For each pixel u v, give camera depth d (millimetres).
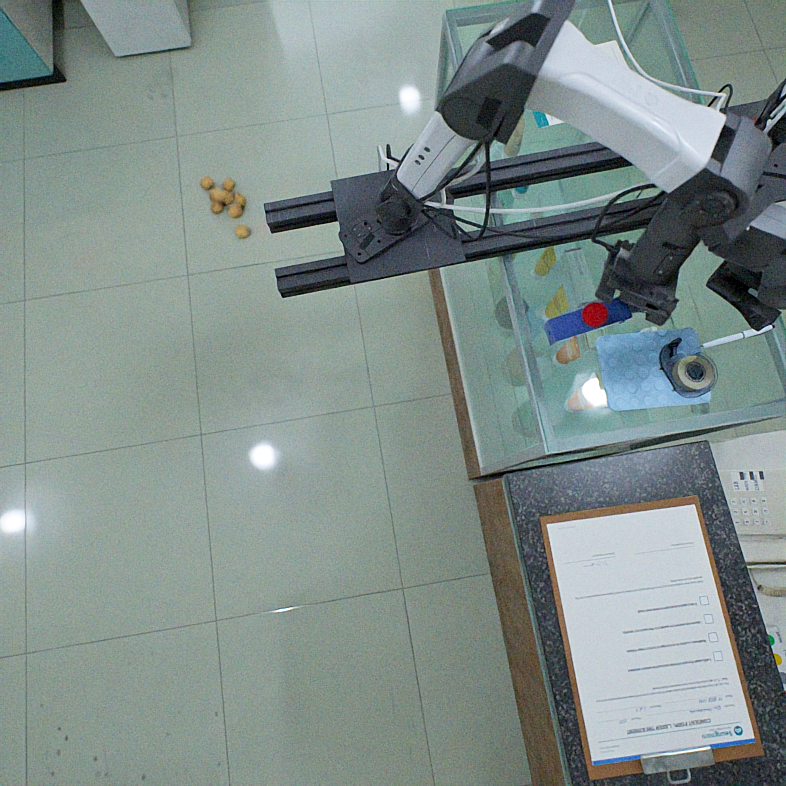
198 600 1763
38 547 1808
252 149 2161
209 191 2118
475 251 930
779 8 2297
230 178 2090
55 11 2333
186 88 2233
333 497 1836
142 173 2141
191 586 1773
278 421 1900
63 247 2068
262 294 2014
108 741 1669
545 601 748
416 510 1823
